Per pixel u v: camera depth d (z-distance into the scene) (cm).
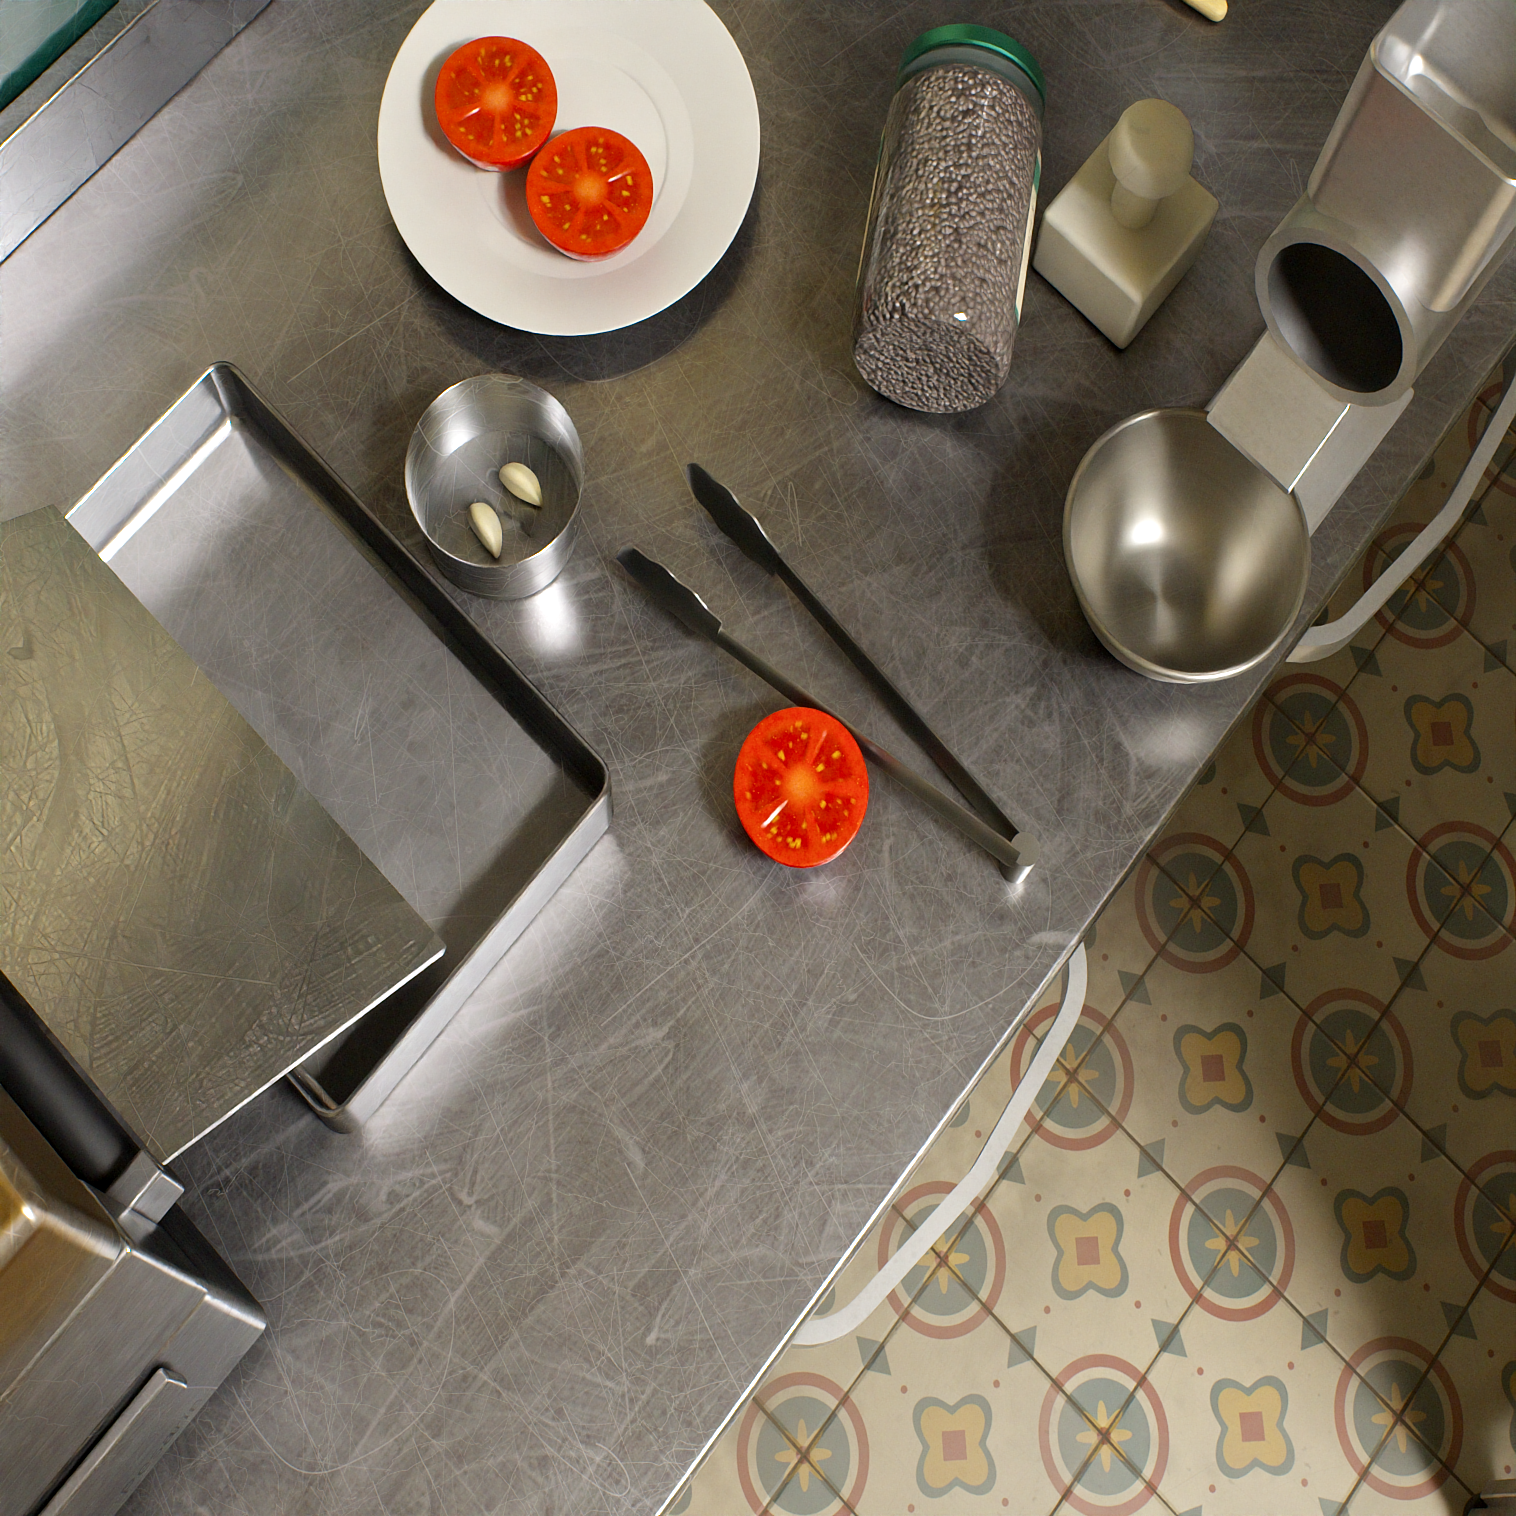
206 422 95.5
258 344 98.6
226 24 102.6
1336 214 80.9
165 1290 66.3
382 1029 88.4
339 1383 84.1
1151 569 97.2
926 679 95.0
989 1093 180.4
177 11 98.9
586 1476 83.5
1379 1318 176.1
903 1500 169.5
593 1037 89.0
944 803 90.3
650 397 98.8
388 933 82.0
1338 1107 181.6
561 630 94.8
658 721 93.7
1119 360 100.7
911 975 90.6
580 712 93.6
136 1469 77.4
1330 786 190.9
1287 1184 179.2
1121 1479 170.9
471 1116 87.7
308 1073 87.6
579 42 103.9
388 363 98.6
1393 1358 175.1
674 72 103.3
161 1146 70.1
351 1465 83.1
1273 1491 171.2
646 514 96.8
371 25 104.5
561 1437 83.9
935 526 97.4
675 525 96.7
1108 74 105.9
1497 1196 179.8
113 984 73.5
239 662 93.2
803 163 103.3
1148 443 94.7
